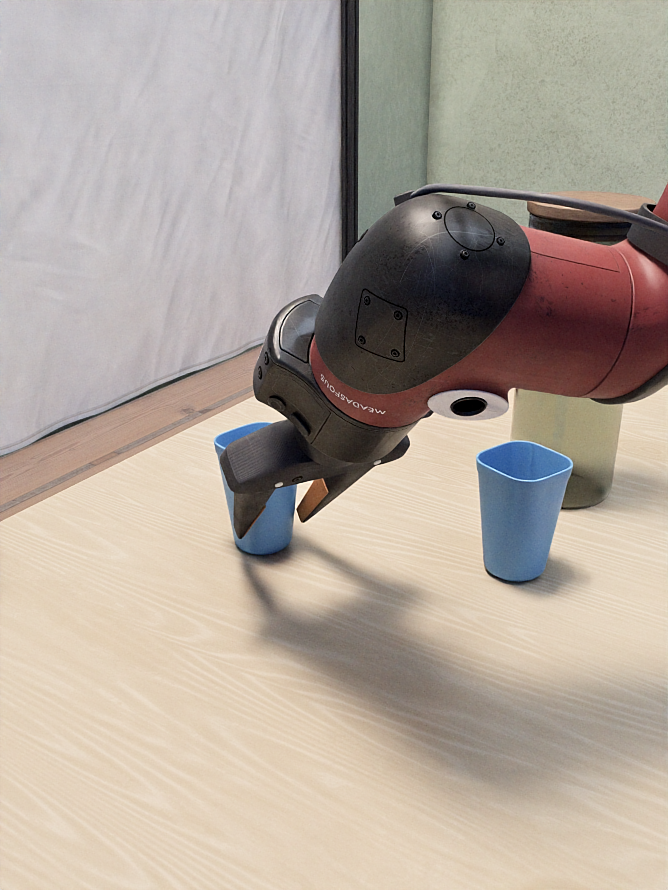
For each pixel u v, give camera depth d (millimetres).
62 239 935
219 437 717
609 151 1694
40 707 563
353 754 523
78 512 804
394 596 675
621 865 450
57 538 761
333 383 480
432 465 890
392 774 508
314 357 493
